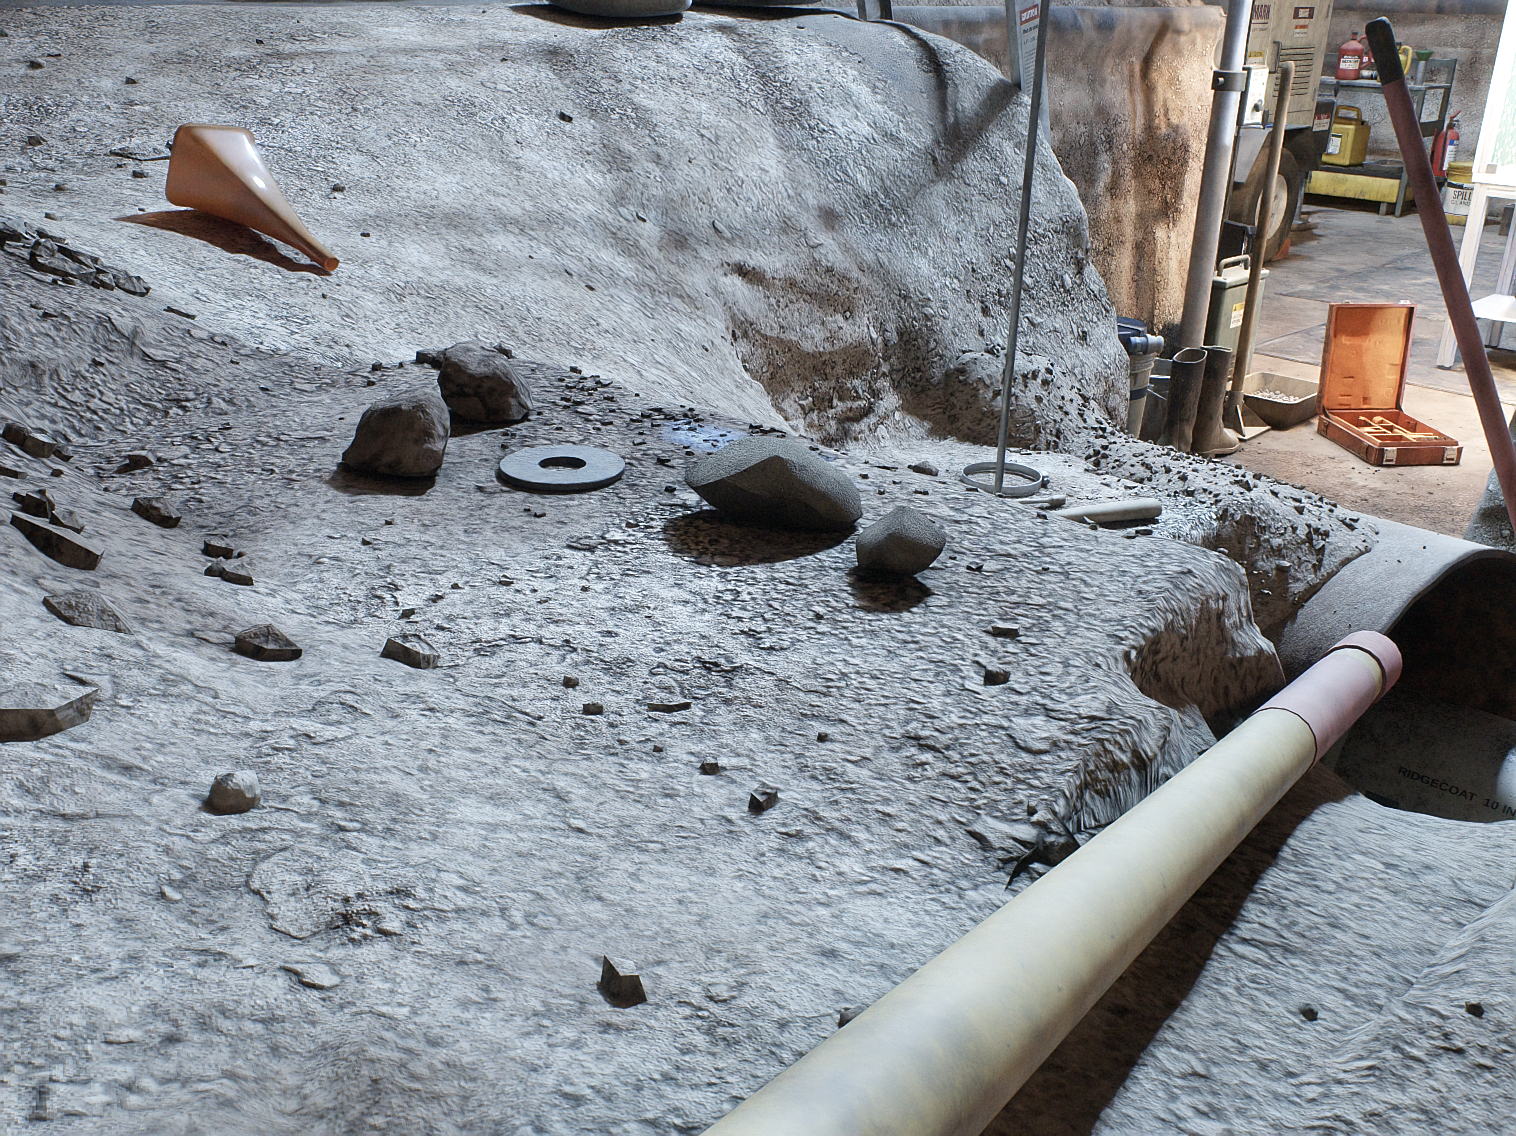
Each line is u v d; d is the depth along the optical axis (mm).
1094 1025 431
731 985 413
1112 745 594
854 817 535
